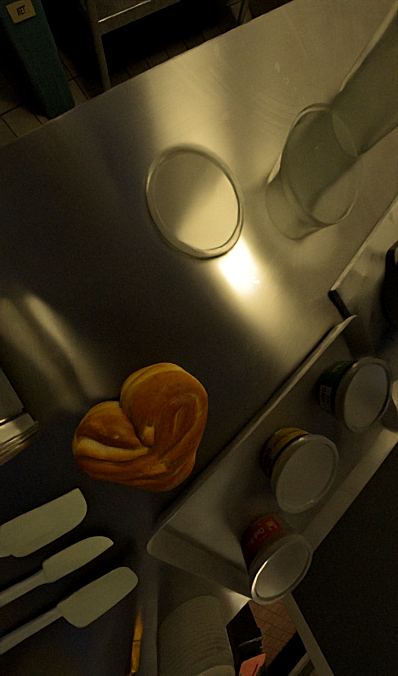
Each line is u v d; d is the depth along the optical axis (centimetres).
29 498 15.1
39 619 16.2
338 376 20.6
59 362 14.4
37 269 13.0
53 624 17.6
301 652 209.7
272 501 24.3
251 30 14.9
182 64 13.8
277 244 18.9
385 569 73.1
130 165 13.8
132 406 12.4
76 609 16.5
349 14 17.5
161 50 80.5
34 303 13.3
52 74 62.6
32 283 13.1
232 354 19.2
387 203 23.2
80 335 14.6
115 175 13.6
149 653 22.3
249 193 17.1
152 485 13.9
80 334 14.6
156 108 13.7
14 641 15.7
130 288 15.2
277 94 16.5
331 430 25.9
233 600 25.8
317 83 17.6
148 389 12.8
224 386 19.5
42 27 53.4
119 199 13.9
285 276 19.8
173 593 21.9
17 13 48.8
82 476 16.3
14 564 15.5
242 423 21.0
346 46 17.9
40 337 13.7
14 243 12.4
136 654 20.2
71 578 17.4
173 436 13.2
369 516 88.3
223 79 14.8
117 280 14.8
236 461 21.2
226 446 20.6
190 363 17.9
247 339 19.5
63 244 13.3
